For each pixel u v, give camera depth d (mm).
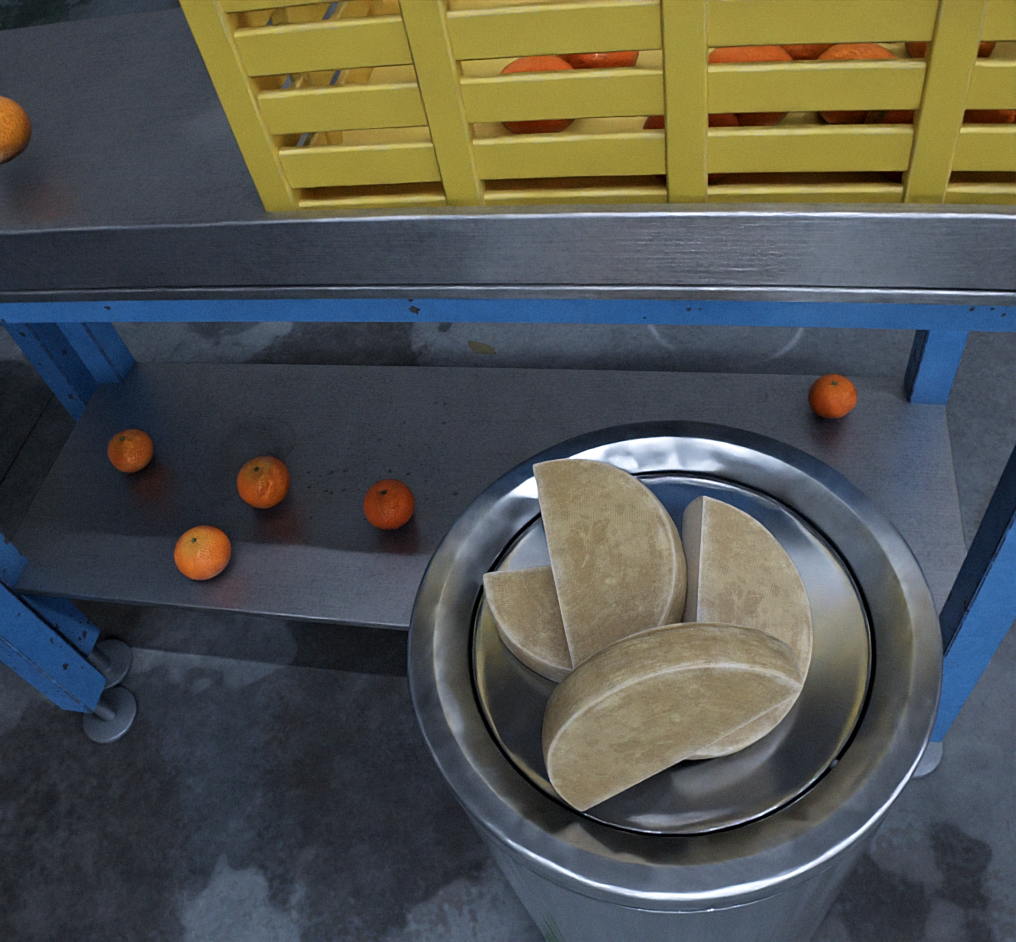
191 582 1019
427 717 502
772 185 489
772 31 417
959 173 516
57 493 1132
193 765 1151
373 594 977
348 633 1241
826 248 467
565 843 450
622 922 487
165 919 1034
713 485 589
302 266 536
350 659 1216
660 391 1097
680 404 1080
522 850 451
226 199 623
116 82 766
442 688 513
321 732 1157
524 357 1517
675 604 474
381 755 1127
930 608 499
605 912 477
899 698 474
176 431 1169
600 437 607
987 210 437
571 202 512
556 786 452
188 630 1279
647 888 431
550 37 435
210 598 1002
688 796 473
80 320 646
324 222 508
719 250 480
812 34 415
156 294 575
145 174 661
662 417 1071
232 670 1230
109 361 1211
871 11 402
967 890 938
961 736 1040
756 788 470
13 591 1051
